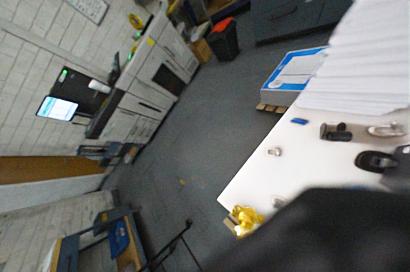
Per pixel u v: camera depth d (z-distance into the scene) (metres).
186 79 2.008
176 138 1.812
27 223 1.430
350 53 0.115
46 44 1.367
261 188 0.245
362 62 0.118
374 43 0.100
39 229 1.421
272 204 0.218
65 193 2.532
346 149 0.192
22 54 1.322
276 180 0.234
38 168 1.898
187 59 1.813
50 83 1.571
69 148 2.127
